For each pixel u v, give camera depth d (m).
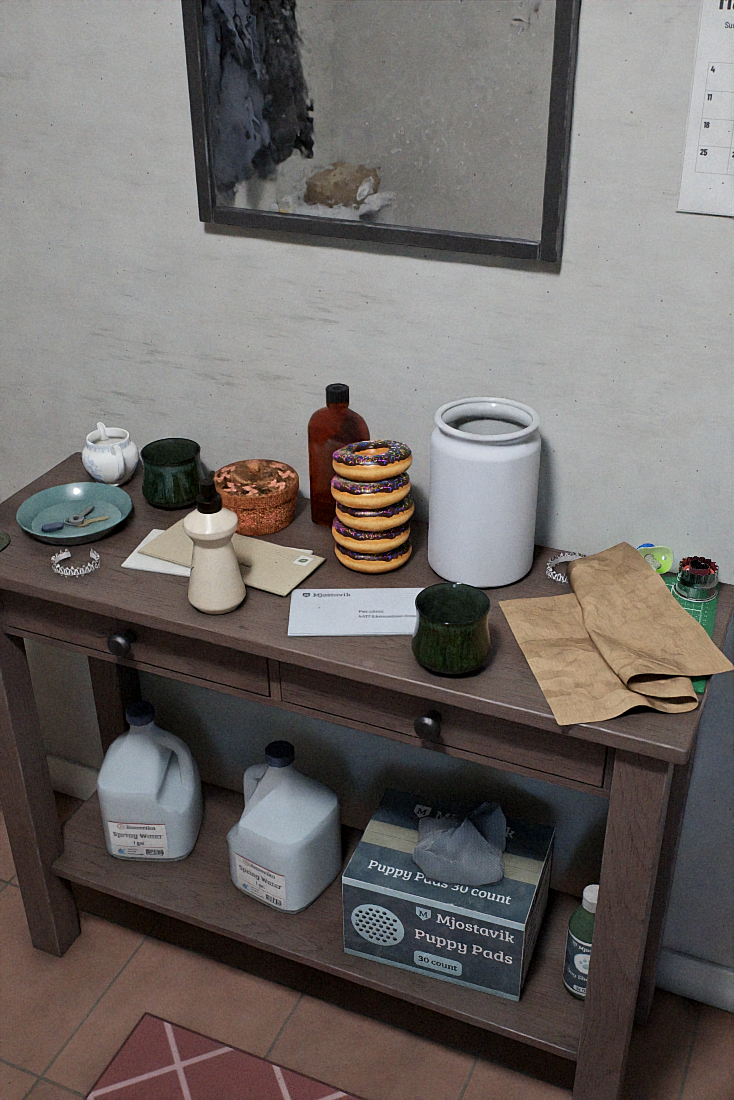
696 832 1.788
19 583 1.576
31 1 1.576
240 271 1.644
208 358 1.737
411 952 1.731
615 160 1.367
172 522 1.706
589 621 1.435
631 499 1.566
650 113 1.327
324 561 1.608
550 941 1.799
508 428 1.558
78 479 1.826
